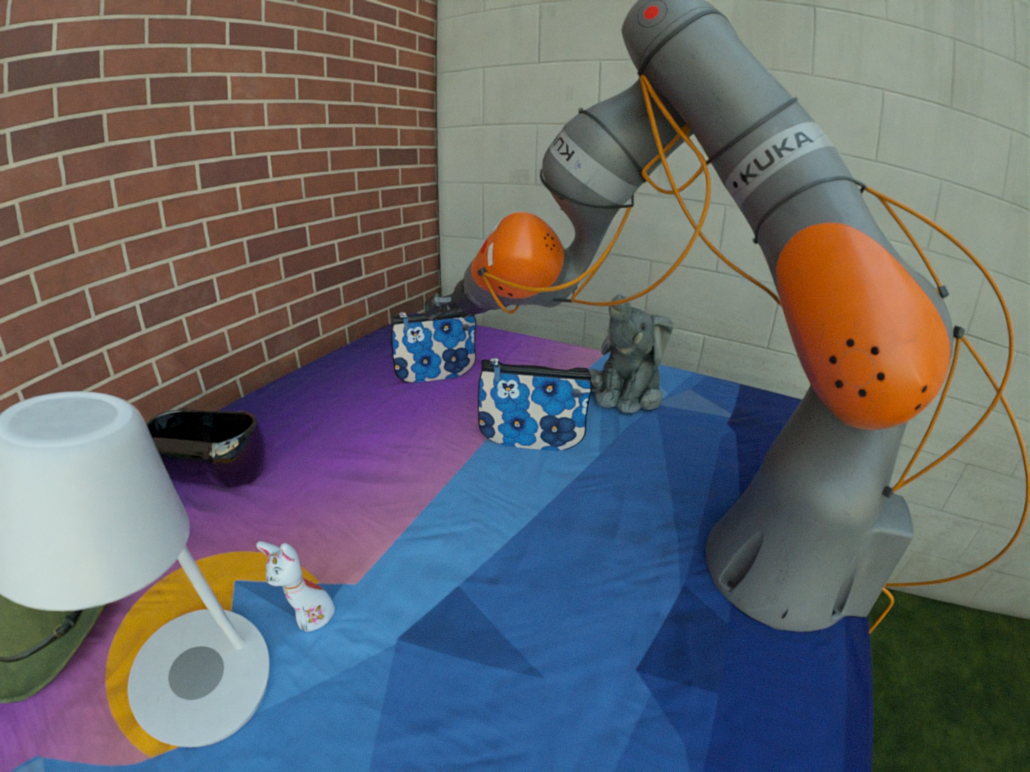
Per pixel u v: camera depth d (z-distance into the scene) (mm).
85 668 367
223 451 657
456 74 1347
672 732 385
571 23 1112
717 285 1276
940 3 597
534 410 798
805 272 372
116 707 339
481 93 1343
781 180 386
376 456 813
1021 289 790
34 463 199
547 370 763
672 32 372
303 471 764
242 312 1028
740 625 498
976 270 856
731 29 372
